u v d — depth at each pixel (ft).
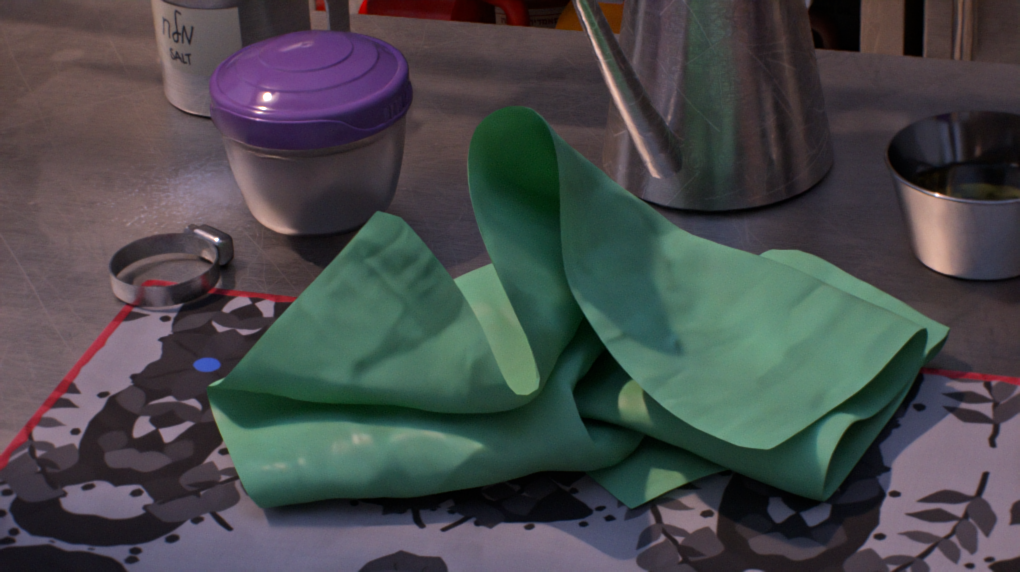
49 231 3.352
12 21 3.957
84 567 2.691
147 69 3.773
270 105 3.155
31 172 3.503
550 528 2.703
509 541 2.687
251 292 3.175
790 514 2.699
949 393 2.882
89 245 3.312
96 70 3.780
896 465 2.765
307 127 3.137
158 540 2.726
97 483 2.827
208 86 3.586
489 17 8.217
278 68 3.186
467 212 3.328
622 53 3.078
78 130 3.608
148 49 3.834
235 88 3.195
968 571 2.594
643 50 3.248
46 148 3.565
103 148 3.554
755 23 3.194
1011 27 7.193
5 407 2.981
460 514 2.735
